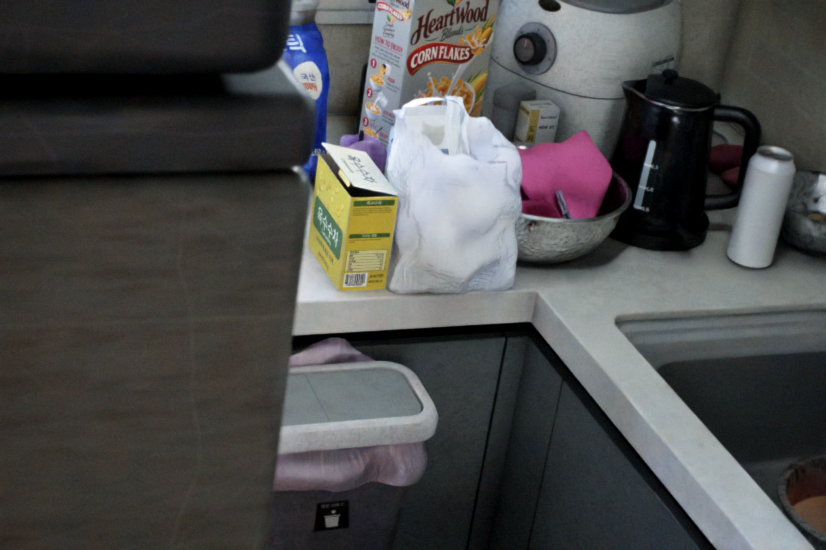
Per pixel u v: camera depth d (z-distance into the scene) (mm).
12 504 306
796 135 2875
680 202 2537
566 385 2344
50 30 267
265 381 312
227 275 299
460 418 2476
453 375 2434
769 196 2484
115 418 305
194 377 306
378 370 2327
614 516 2235
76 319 292
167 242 292
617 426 2191
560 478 2374
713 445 2091
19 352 292
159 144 282
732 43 3041
